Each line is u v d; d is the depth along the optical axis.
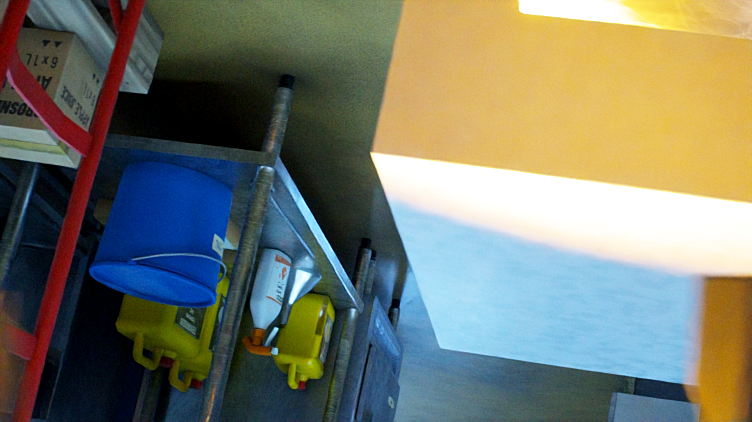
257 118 3.109
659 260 0.866
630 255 0.868
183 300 2.997
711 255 0.837
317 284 3.592
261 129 3.173
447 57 0.796
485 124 0.778
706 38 0.779
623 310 0.994
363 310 3.841
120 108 3.217
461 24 0.802
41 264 3.688
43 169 3.255
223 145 3.331
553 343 1.130
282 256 3.346
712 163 0.751
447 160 0.773
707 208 0.760
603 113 0.771
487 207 0.832
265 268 3.318
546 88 0.781
